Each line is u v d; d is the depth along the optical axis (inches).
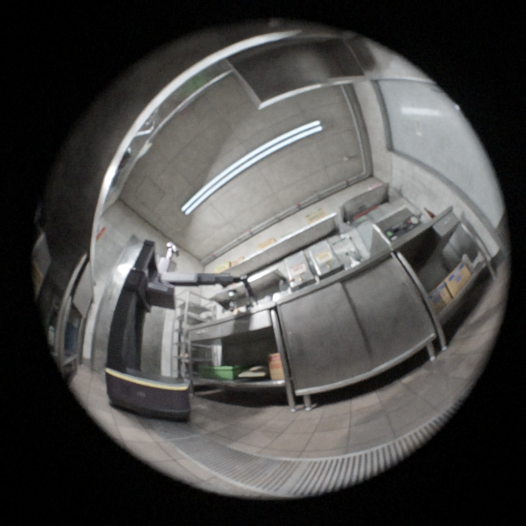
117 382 8.59
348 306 28.76
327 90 32.99
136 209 63.18
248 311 41.19
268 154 61.45
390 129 34.58
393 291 24.99
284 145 57.26
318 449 5.56
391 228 31.75
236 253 100.09
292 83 26.43
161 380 18.18
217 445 7.10
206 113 38.17
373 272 30.02
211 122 42.59
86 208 6.82
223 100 34.96
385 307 24.50
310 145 59.28
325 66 17.02
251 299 72.45
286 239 66.20
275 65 18.71
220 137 49.82
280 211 91.10
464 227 14.32
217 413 20.69
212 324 45.51
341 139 55.99
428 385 5.77
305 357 27.28
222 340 46.47
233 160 60.78
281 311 36.77
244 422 16.70
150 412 9.03
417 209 45.95
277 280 67.48
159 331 54.97
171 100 15.21
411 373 13.23
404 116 20.38
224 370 38.12
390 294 25.14
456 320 14.04
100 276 33.93
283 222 91.88
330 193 80.66
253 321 39.04
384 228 33.16
